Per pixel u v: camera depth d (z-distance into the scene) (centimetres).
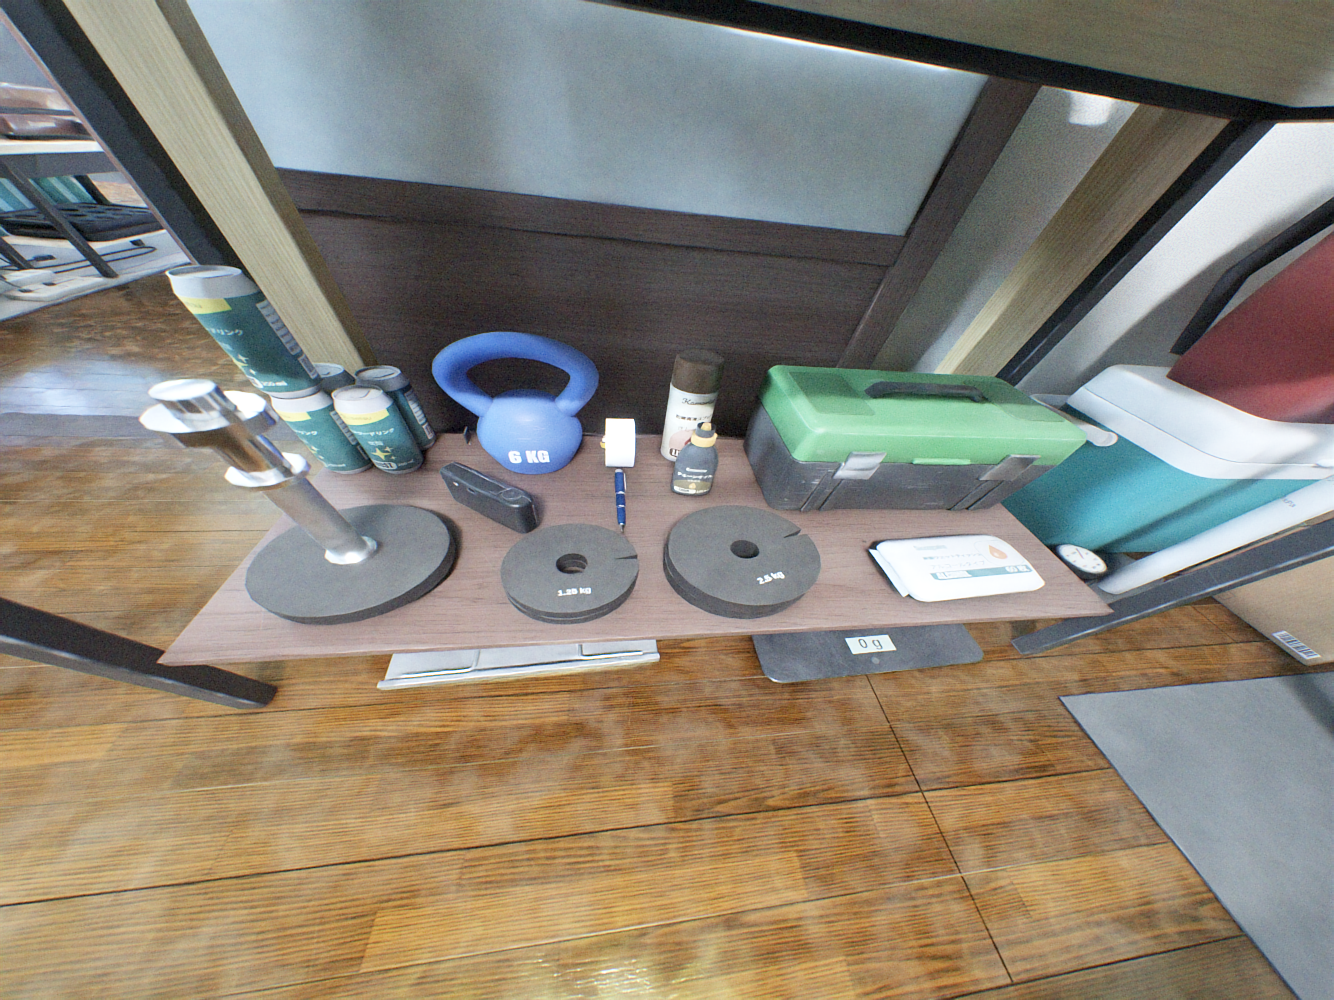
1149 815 44.6
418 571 38.0
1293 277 50.3
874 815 42.0
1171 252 62.9
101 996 29.1
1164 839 43.1
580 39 38.2
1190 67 27.5
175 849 35.0
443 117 41.6
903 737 48.2
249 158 37.3
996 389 54.3
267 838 36.1
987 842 41.3
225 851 35.2
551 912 34.5
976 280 63.7
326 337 51.3
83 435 72.5
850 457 45.1
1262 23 20.0
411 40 37.3
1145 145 42.6
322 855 35.7
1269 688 58.0
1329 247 47.8
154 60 32.0
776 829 40.3
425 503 49.0
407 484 51.1
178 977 30.1
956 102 44.3
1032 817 43.4
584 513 50.5
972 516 58.1
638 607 41.2
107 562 54.5
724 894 36.4
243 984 30.1
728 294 59.2
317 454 47.9
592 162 45.6
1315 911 39.6
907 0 23.0
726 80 41.3
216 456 72.0
